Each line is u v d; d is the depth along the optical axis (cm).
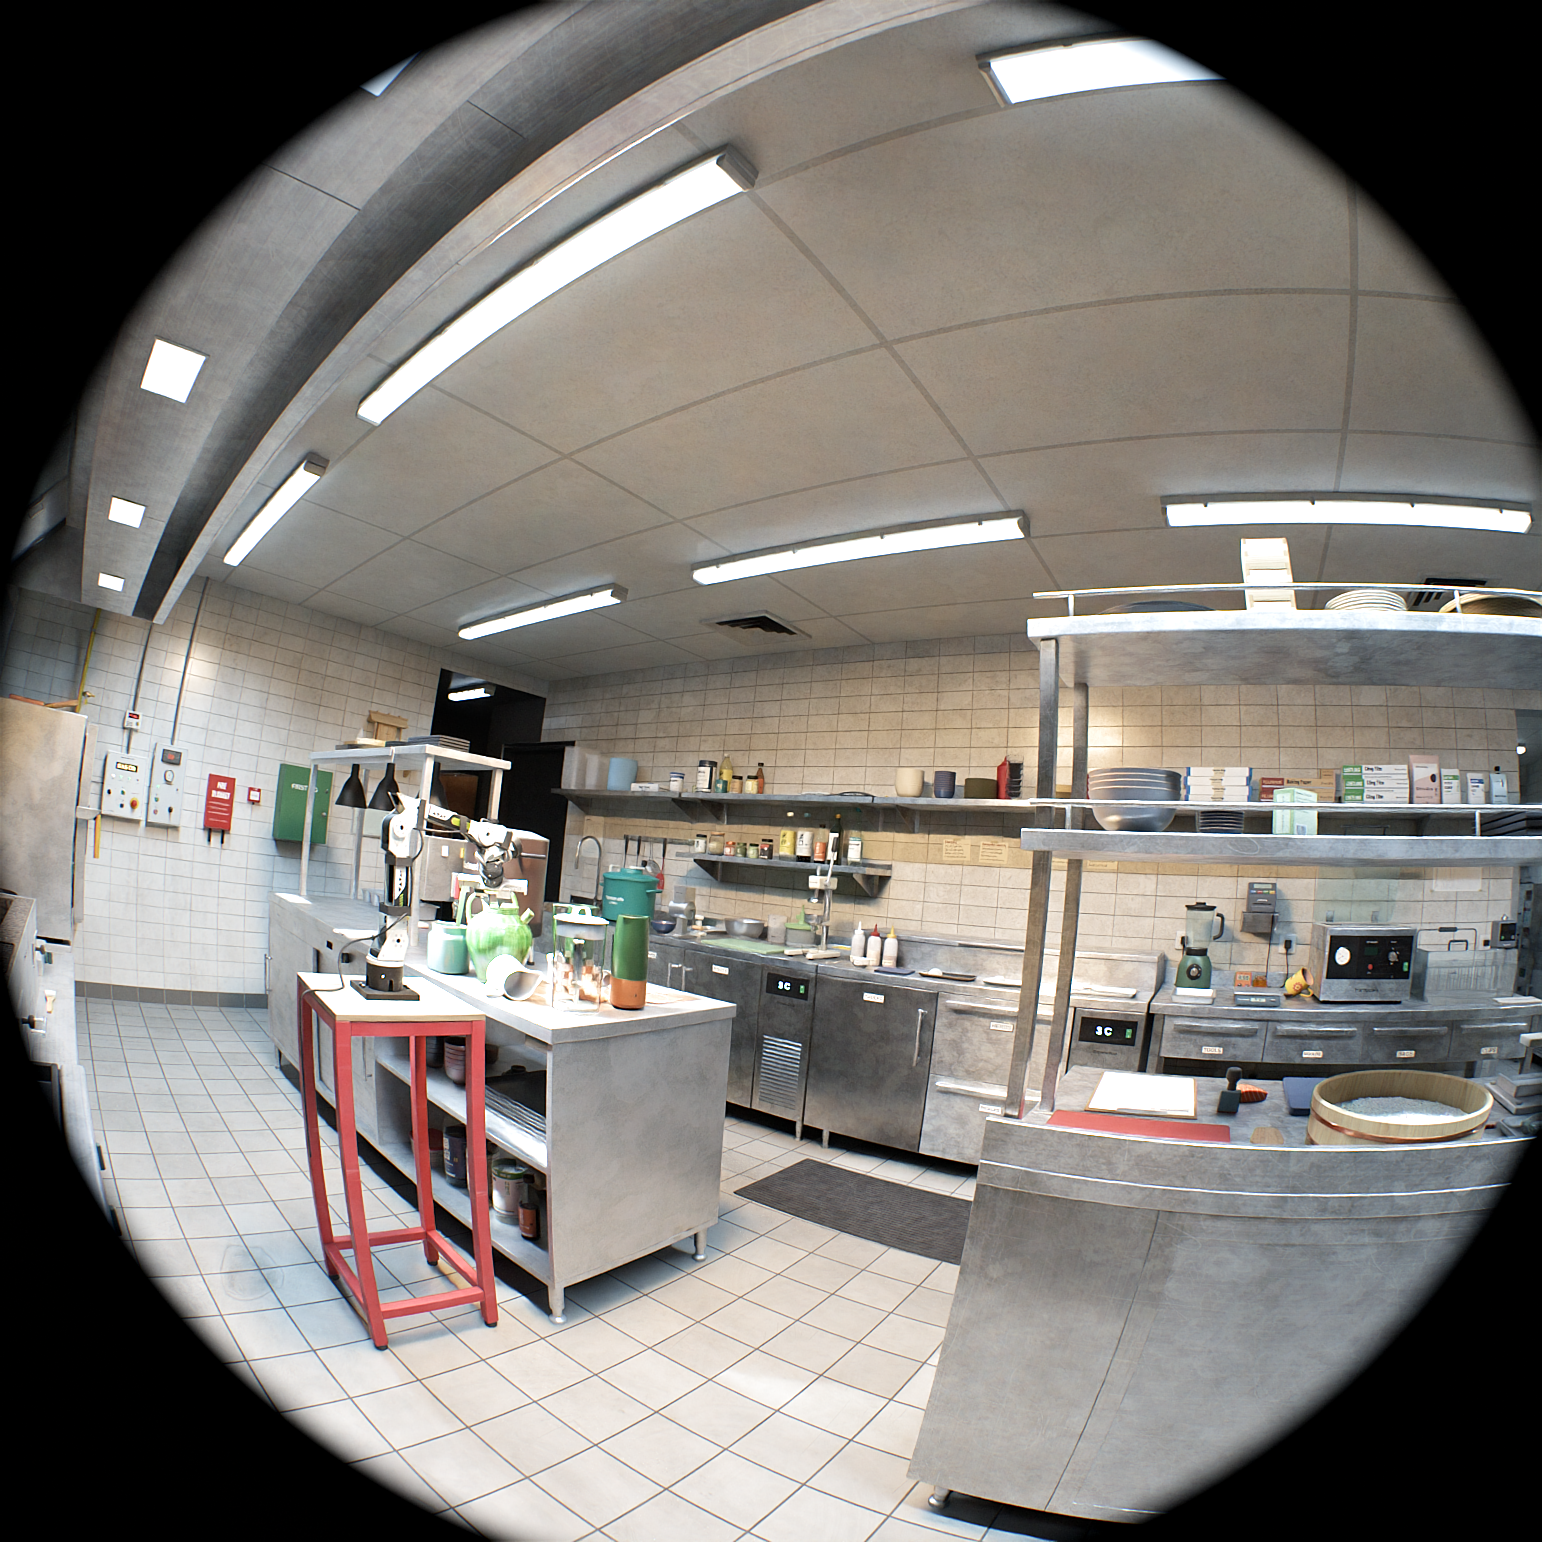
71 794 146.0
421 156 73.8
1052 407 176.2
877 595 339.6
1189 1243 77.3
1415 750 246.9
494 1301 139.8
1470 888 221.2
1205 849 89.3
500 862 173.5
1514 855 61.5
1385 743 256.6
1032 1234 90.2
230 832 346.9
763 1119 351.7
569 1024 159.9
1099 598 306.4
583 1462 93.5
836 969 318.1
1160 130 75.7
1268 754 290.3
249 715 358.0
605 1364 133.3
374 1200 187.0
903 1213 245.5
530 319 151.8
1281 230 88.3
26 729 128.6
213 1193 146.6
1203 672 111.4
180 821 310.6
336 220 57.6
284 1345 96.1
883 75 77.8
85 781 162.6
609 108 49.3
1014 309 139.4
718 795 419.0
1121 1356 76.9
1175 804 92.8
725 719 464.3
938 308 143.9
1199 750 309.7
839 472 229.8
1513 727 213.9
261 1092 239.3
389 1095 207.5
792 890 419.5
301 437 194.7
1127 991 267.6
